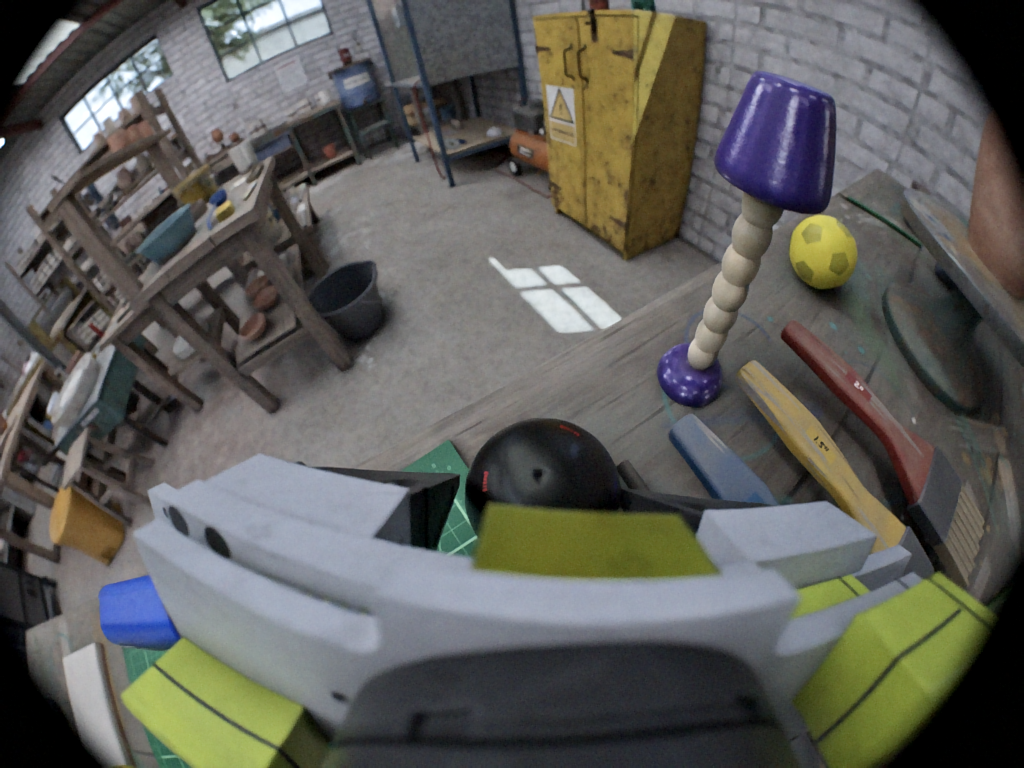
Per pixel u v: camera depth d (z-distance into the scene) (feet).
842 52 1.274
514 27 5.083
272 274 3.118
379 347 4.743
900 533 0.254
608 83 3.103
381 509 0.191
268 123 8.854
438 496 0.314
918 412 0.426
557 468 0.348
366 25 7.872
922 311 0.481
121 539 3.228
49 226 2.671
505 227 6.030
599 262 5.075
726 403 0.575
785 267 0.758
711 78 2.914
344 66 7.878
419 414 3.993
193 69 5.744
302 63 7.883
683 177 4.248
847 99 1.585
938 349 0.419
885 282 0.662
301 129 9.712
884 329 0.574
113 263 1.851
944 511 0.224
